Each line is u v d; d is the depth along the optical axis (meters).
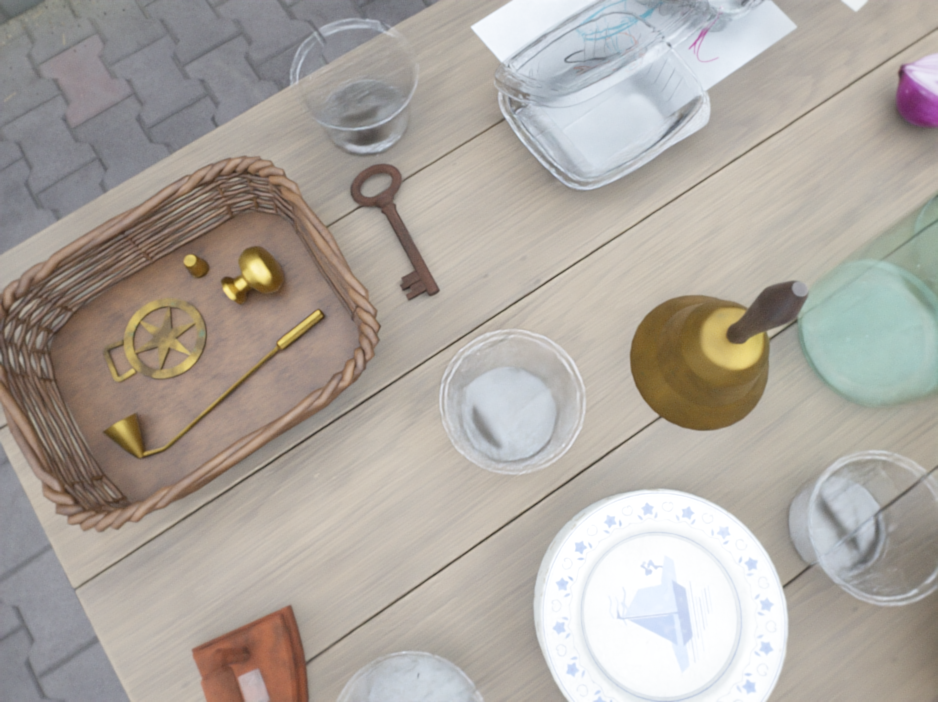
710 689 0.528
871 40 0.739
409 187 0.700
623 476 0.630
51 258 0.599
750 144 0.709
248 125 0.718
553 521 0.620
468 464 0.633
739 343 0.552
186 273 0.671
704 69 0.731
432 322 0.666
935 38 0.740
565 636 0.534
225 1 1.682
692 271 0.676
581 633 0.538
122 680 0.590
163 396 0.642
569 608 0.539
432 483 0.629
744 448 0.635
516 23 0.746
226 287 0.638
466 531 0.619
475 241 0.685
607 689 0.525
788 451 0.634
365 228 0.689
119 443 0.614
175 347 0.650
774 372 0.652
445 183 0.701
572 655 0.530
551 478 0.630
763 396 0.646
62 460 0.591
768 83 0.727
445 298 0.671
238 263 0.633
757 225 0.688
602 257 0.681
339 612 0.603
